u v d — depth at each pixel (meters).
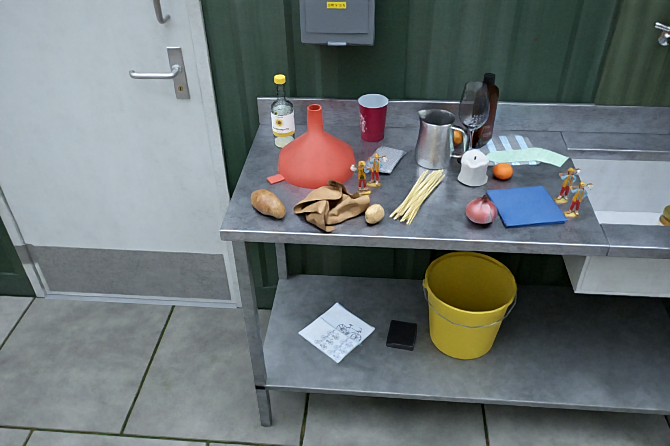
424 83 1.785
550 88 1.753
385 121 1.770
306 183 1.591
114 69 1.850
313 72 1.802
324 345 1.961
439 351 1.953
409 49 1.732
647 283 1.546
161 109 1.921
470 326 1.797
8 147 2.067
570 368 1.888
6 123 2.007
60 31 1.789
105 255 2.341
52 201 2.198
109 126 1.978
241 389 2.118
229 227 1.470
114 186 2.130
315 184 1.589
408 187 1.592
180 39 1.771
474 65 1.744
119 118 1.956
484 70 1.738
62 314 2.427
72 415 2.047
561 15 1.624
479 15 1.655
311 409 2.048
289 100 1.829
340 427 1.990
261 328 2.345
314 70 1.797
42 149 2.059
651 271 1.520
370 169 1.524
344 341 1.972
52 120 1.984
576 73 1.731
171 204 2.157
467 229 1.445
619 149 1.724
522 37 1.681
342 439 1.955
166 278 2.389
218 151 1.986
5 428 2.014
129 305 2.460
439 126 1.585
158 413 2.047
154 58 1.815
